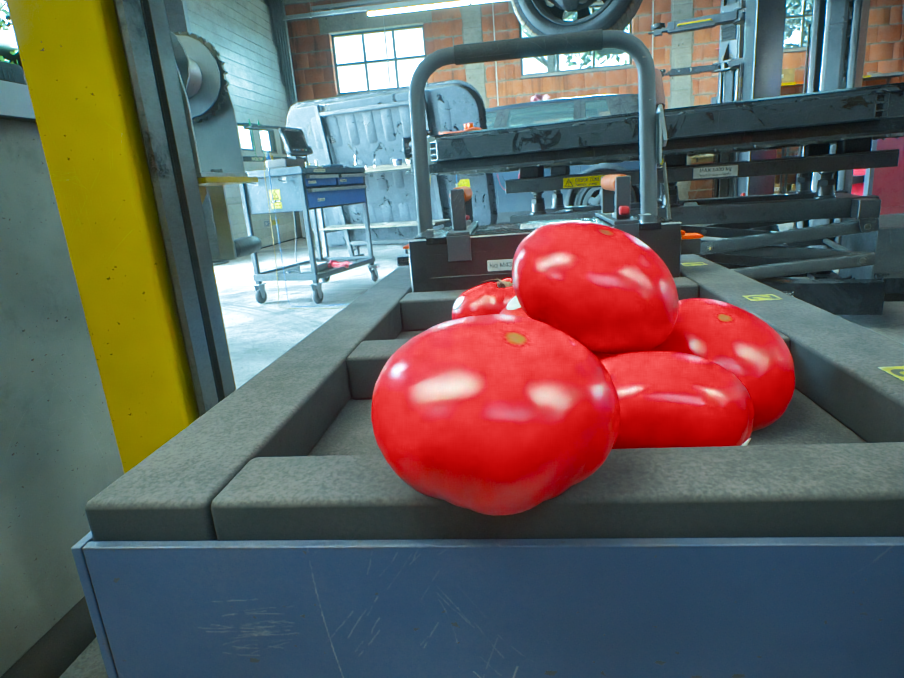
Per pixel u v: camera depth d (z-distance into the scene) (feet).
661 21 30.044
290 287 14.946
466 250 2.450
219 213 2.910
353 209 18.542
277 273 12.997
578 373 0.782
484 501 0.734
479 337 0.801
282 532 0.894
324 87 32.616
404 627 0.894
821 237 7.489
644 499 0.819
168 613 0.934
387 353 1.618
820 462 0.867
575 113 20.434
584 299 1.080
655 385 0.974
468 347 0.785
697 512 0.813
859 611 0.807
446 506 0.852
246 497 0.898
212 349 2.379
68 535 3.024
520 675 0.896
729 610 0.828
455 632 0.887
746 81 16.023
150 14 2.055
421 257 2.490
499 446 0.709
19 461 2.754
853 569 0.791
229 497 0.902
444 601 0.873
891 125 6.014
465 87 15.762
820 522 0.799
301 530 0.889
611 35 3.042
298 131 13.823
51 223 3.009
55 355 2.995
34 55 1.947
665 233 2.360
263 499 0.892
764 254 7.904
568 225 1.187
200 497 0.909
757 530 0.811
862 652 0.824
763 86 15.845
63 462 3.014
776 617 0.823
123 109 1.983
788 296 1.905
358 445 1.359
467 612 0.875
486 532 0.857
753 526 0.810
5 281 2.725
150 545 0.908
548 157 7.309
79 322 3.167
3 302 2.709
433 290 2.523
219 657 0.948
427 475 0.746
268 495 0.899
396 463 0.775
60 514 2.979
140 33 1.989
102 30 1.908
